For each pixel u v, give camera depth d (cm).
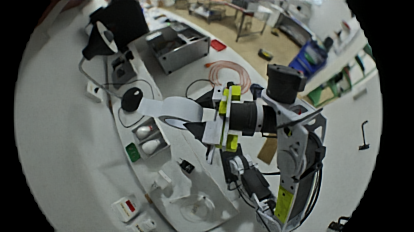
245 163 35.0
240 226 23.8
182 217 31.2
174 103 22.4
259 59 175.1
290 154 9.7
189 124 21.9
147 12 130.2
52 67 11.0
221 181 48.8
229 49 78.8
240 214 31.1
